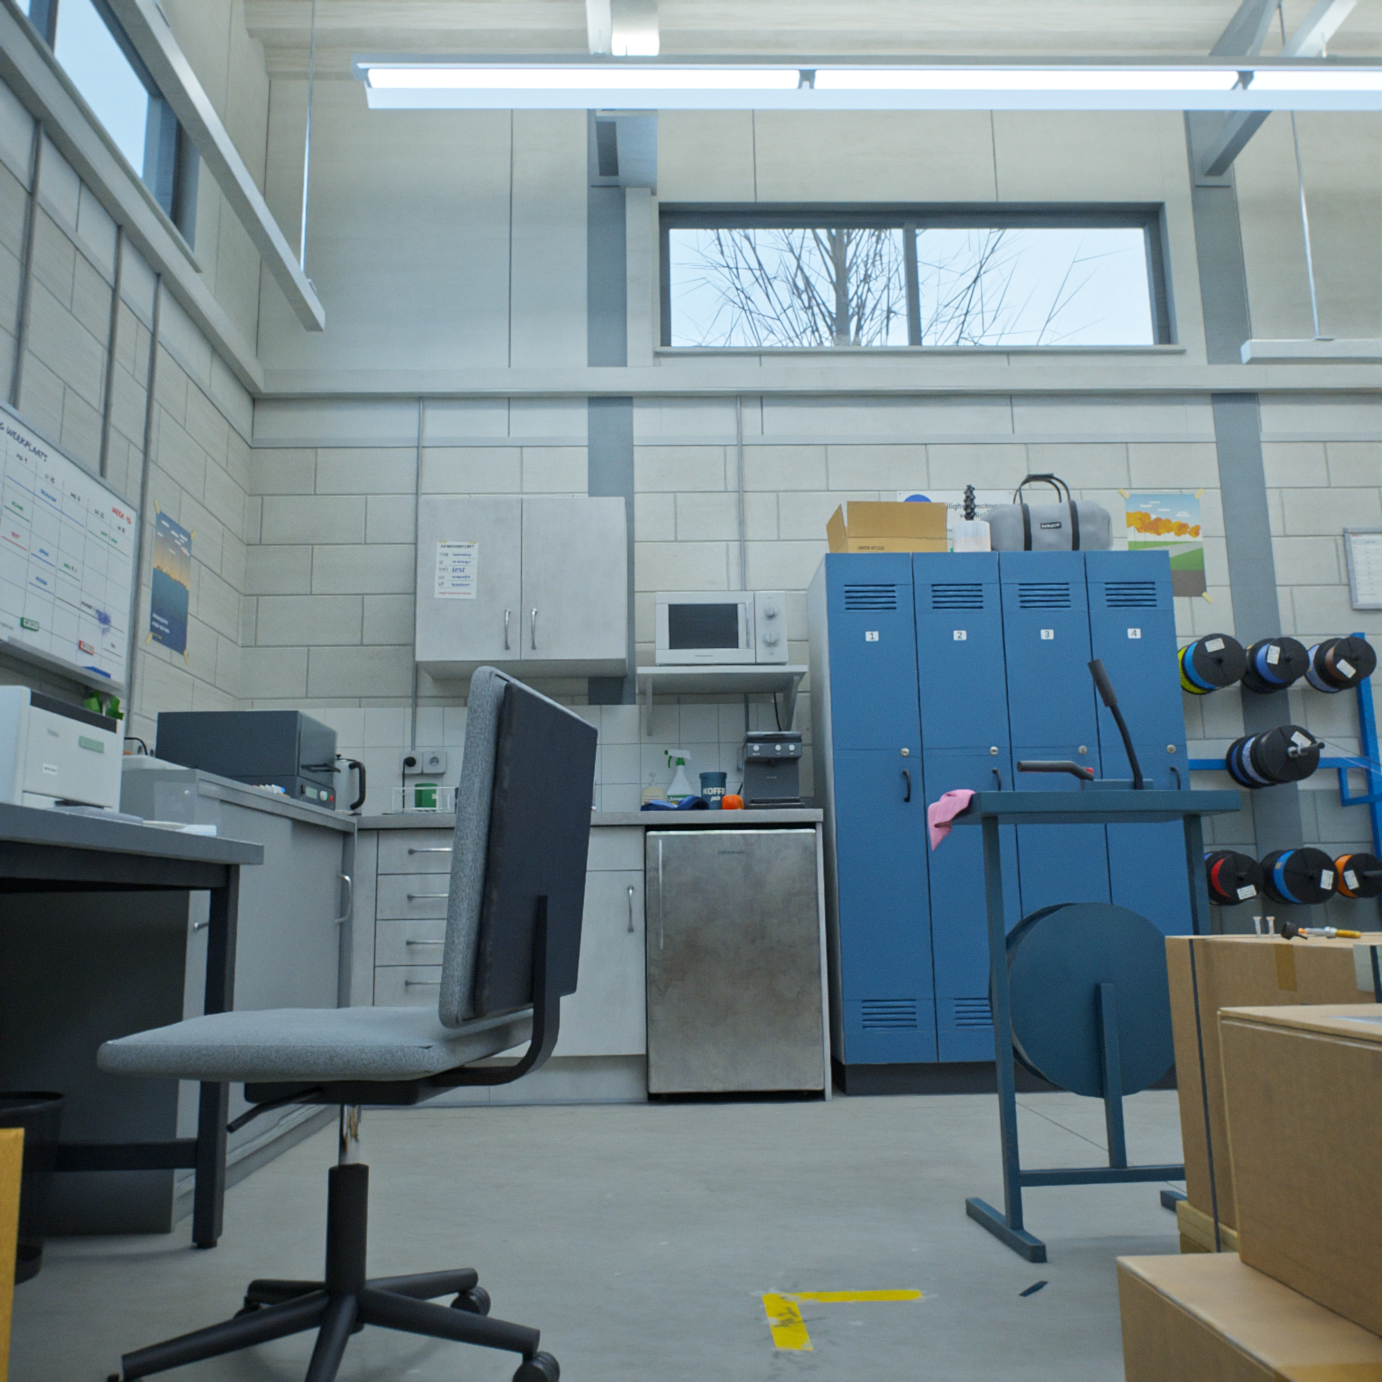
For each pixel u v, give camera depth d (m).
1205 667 4.361
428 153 4.940
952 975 3.896
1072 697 4.070
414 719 4.504
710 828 4.144
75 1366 1.640
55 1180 2.334
